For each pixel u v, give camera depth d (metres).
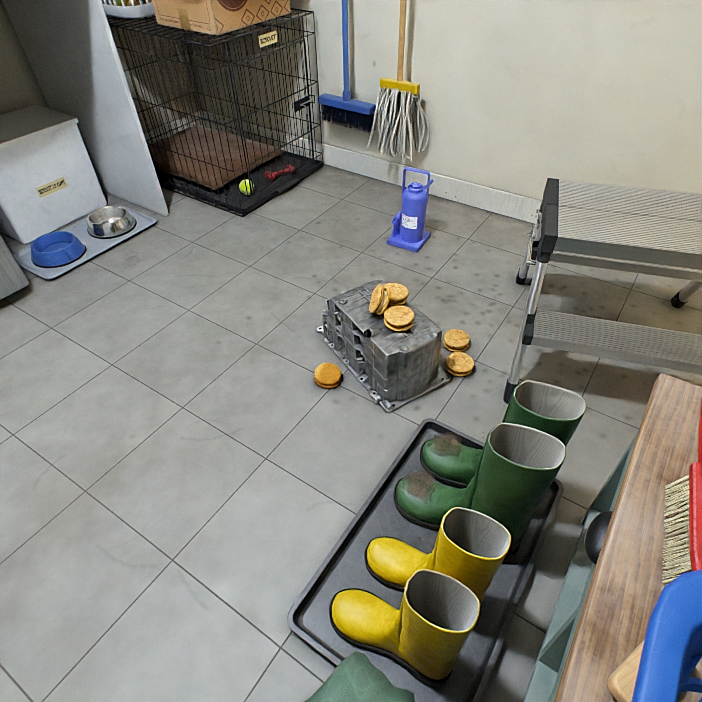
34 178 1.915
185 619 0.999
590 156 1.796
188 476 1.229
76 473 1.241
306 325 1.622
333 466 1.243
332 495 1.186
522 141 1.895
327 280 1.795
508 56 1.753
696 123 1.576
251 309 1.684
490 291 1.737
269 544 1.104
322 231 2.033
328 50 2.119
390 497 1.177
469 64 1.839
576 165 1.840
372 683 0.576
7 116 1.962
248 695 0.909
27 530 1.138
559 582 1.040
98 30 1.678
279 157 2.515
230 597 1.027
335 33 2.058
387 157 2.267
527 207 2.026
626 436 1.297
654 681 0.307
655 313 1.641
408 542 1.100
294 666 0.939
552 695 0.643
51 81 2.006
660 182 1.725
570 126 1.774
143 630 0.987
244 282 1.793
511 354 1.515
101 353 1.542
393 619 0.895
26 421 1.359
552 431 0.900
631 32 1.533
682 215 1.227
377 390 1.378
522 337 1.297
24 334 1.608
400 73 1.910
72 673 0.939
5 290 1.667
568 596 0.947
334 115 2.189
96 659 0.954
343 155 2.384
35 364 1.512
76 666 0.947
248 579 1.052
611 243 1.149
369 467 1.239
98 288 1.777
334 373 1.421
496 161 1.996
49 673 0.941
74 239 1.899
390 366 1.276
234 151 2.378
